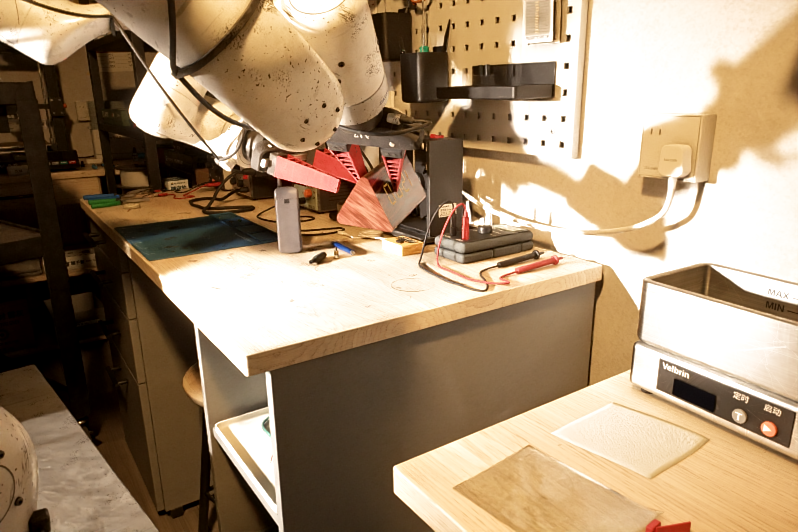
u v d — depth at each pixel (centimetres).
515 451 50.9
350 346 72.4
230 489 102.8
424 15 121.2
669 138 81.4
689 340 54.3
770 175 74.9
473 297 82.2
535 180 107.1
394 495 83.9
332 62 53.8
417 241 105.1
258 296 83.9
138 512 68.3
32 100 150.7
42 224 157.1
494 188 116.1
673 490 45.8
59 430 85.1
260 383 101.3
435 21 118.8
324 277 91.9
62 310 165.0
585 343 100.3
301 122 47.8
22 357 249.8
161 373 143.4
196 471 154.3
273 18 41.9
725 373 52.1
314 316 76.2
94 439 190.0
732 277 60.5
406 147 66.6
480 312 83.3
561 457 50.0
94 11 74.8
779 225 75.0
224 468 101.2
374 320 74.6
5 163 230.9
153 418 144.8
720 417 52.8
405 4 125.7
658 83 84.9
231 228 124.1
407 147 66.5
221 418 98.8
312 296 83.6
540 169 105.7
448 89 105.5
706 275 62.6
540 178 106.0
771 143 74.1
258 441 93.6
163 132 80.7
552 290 90.7
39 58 75.2
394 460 82.4
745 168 77.2
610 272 97.2
